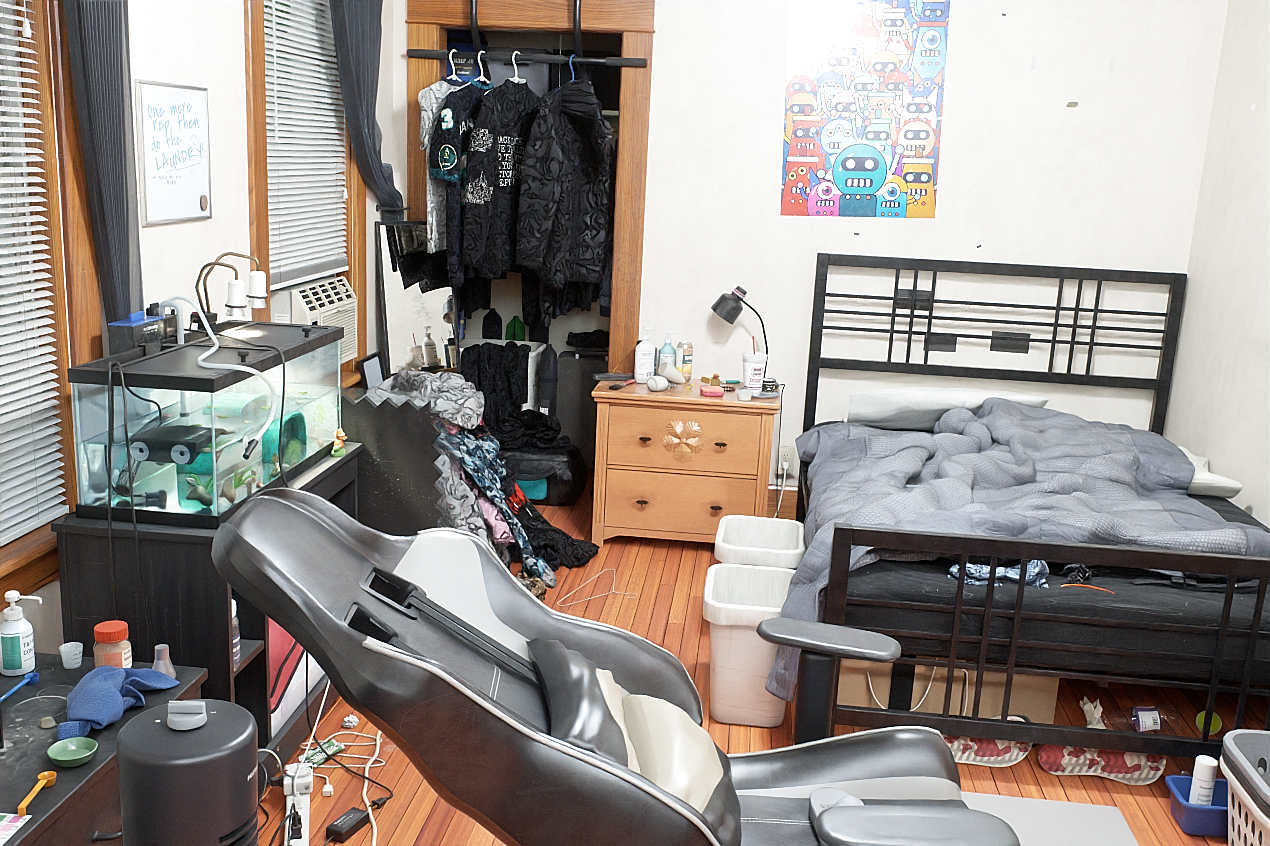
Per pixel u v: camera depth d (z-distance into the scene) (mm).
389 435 3231
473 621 1953
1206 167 4492
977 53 4527
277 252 3791
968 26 4509
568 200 4758
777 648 3167
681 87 4674
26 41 2439
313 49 3977
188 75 3106
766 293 4817
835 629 2142
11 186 2508
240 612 2737
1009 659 2936
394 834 2662
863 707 3024
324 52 4074
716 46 4626
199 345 2785
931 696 3282
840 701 3306
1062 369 4755
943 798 2040
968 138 4599
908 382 4834
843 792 1981
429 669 1502
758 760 2075
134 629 2519
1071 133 4554
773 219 4748
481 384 5299
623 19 4621
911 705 3293
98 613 2520
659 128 4718
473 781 1573
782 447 4916
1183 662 2910
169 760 1205
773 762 2065
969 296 4731
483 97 4522
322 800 2783
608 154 4719
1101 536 3108
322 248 4187
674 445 4519
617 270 4843
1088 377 4682
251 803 1282
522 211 4628
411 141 4819
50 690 2190
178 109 3043
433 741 1536
